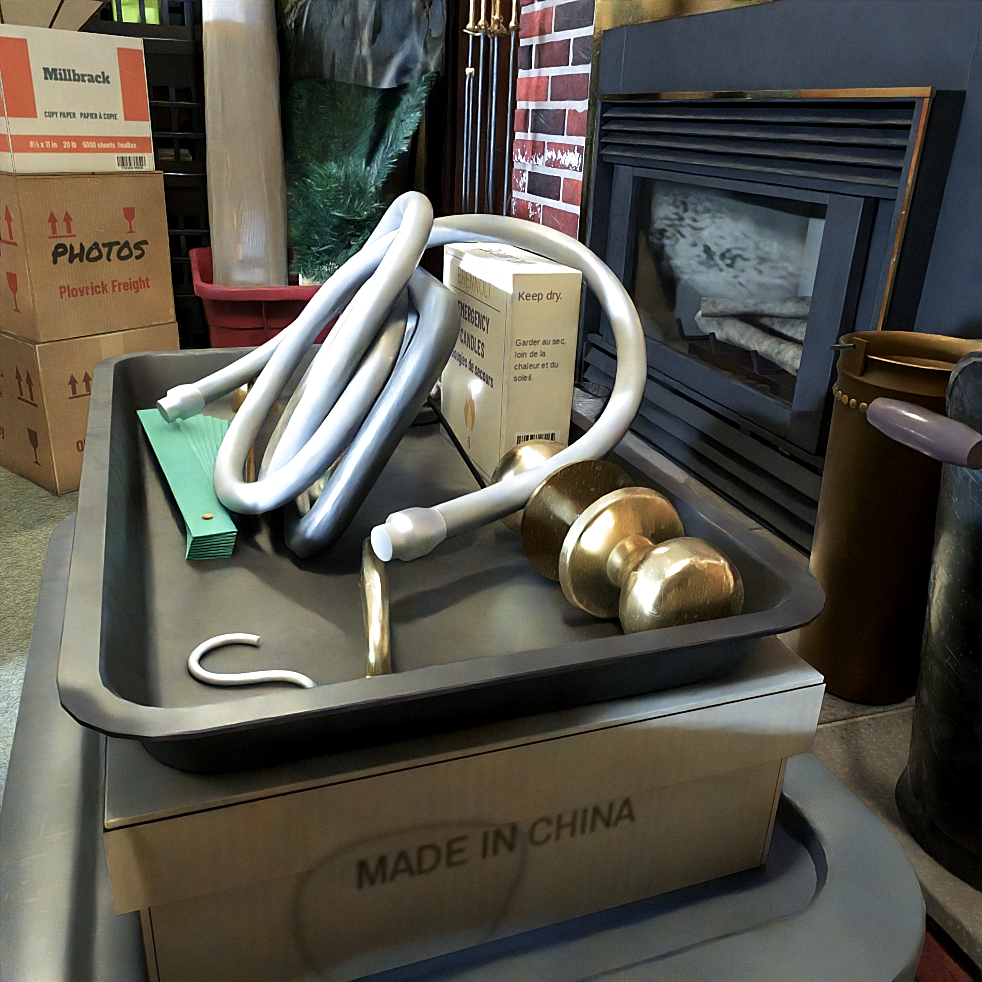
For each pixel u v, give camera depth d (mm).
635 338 497
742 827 419
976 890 651
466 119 1968
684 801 398
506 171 1939
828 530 829
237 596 424
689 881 420
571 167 1880
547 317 515
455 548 481
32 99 1578
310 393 430
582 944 388
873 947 379
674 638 337
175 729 276
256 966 347
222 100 1943
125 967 368
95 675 300
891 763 779
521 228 537
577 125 1835
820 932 385
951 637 620
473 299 560
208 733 277
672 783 381
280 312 1773
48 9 1637
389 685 302
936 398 726
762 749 394
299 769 321
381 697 295
